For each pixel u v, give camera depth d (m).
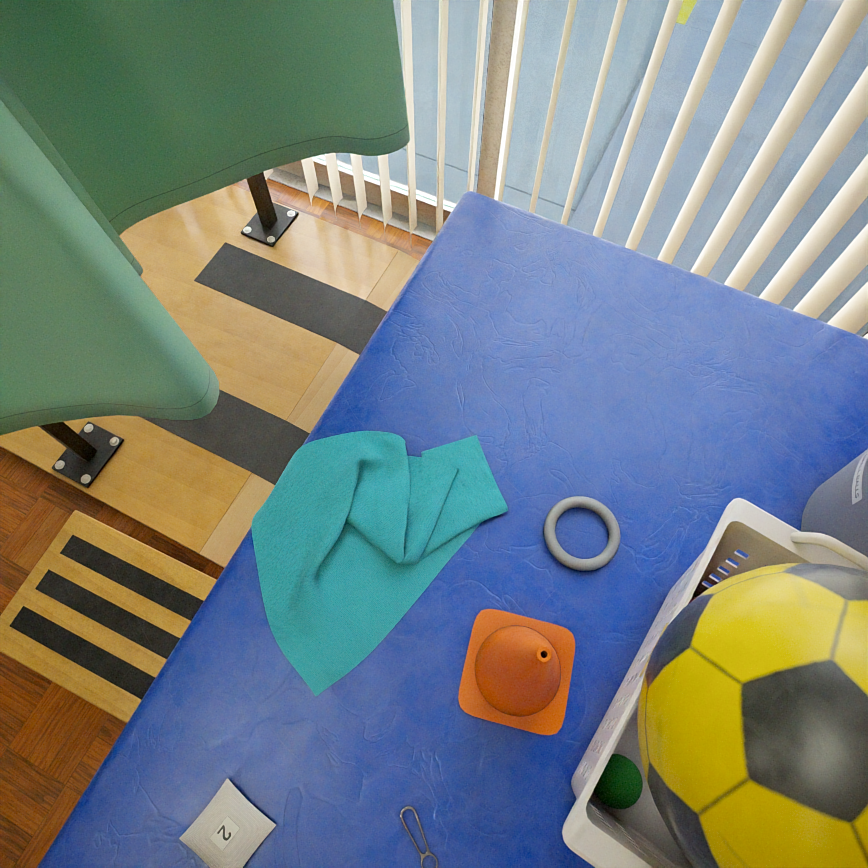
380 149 1.146
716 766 0.484
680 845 0.541
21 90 0.862
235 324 1.651
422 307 1.164
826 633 0.483
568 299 1.172
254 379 1.581
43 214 0.597
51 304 0.706
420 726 0.865
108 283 0.687
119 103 0.954
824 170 1.048
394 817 0.819
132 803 0.824
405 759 0.848
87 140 0.978
